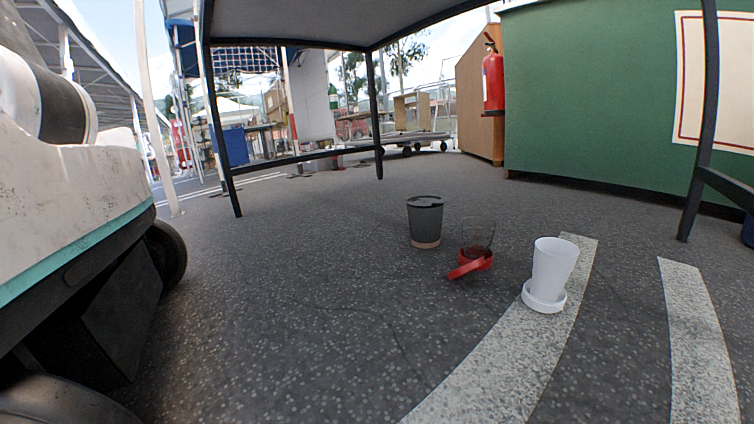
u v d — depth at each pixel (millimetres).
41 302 86
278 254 600
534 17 743
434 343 297
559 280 287
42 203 97
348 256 558
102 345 155
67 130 170
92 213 150
